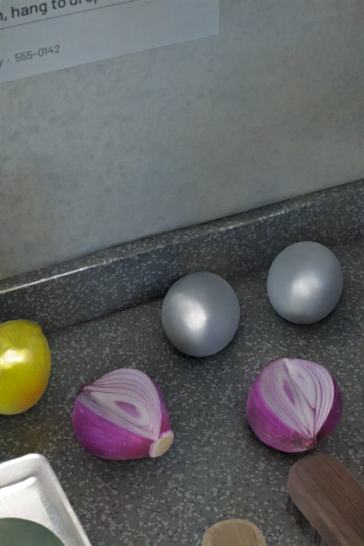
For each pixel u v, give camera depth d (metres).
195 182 0.956
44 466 0.824
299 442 0.830
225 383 0.922
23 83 0.824
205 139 0.931
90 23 0.813
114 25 0.823
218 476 0.850
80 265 0.938
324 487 0.788
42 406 0.901
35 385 0.863
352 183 1.027
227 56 0.888
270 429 0.832
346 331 0.969
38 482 0.835
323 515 0.772
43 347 0.868
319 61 0.932
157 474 0.851
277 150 0.973
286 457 0.865
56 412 0.896
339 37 0.925
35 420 0.889
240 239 0.992
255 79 0.915
